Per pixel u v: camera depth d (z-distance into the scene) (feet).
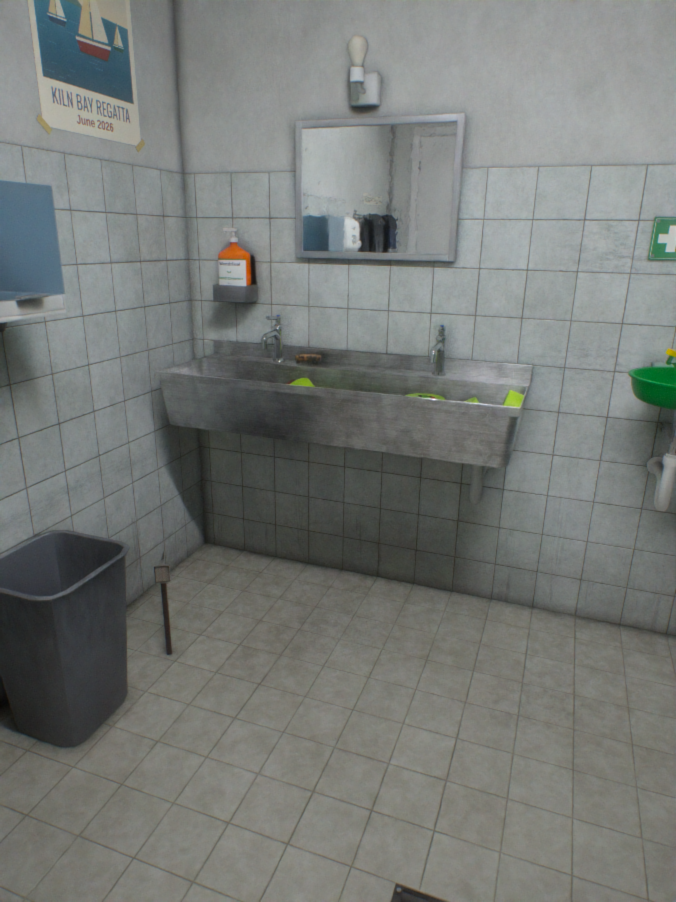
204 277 7.780
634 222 6.017
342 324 7.344
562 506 7.093
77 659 5.158
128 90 6.429
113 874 4.341
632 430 6.591
